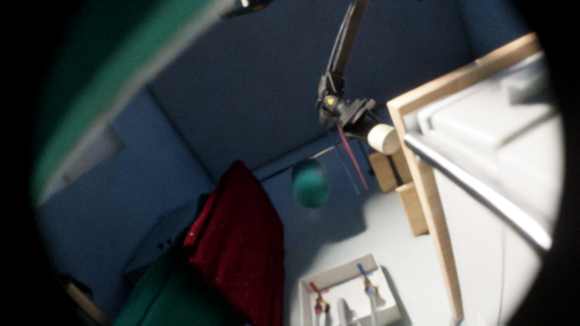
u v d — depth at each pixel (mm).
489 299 267
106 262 1115
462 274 351
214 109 2280
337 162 1753
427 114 254
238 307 614
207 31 2013
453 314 486
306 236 1215
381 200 1174
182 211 1572
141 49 98
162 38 104
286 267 1092
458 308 460
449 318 593
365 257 840
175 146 2201
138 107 1923
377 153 1112
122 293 1112
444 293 662
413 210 844
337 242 1076
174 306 605
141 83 131
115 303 1046
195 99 2238
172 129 2275
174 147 2179
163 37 103
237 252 742
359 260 845
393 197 1150
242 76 2172
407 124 297
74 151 138
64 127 101
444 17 1999
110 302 1024
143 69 119
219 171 2533
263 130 2373
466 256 303
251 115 2312
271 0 593
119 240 1251
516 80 164
